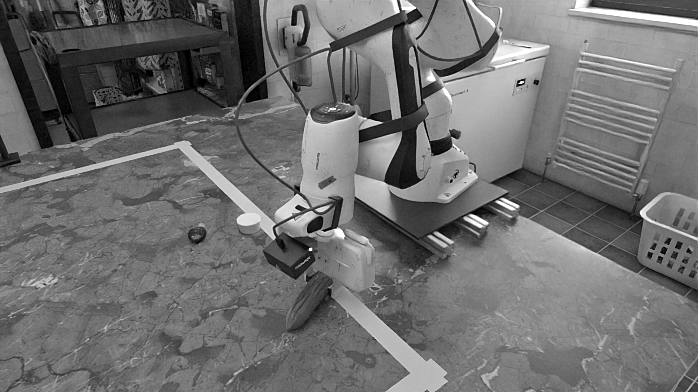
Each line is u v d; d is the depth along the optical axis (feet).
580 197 9.107
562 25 8.532
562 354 2.218
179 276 2.730
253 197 3.536
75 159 4.139
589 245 7.721
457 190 3.321
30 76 12.118
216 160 4.110
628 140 8.222
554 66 8.904
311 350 2.245
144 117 7.006
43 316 2.450
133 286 2.655
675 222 8.014
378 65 2.061
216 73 10.467
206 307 2.504
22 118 5.705
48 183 3.746
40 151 4.293
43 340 2.306
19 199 3.524
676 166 7.727
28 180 3.793
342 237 2.361
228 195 3.563
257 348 2.257
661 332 2.336
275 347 2.262
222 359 2.200
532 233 3.103
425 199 3.235
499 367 2.153
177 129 4.757
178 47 6.062
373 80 8.408
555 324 2.387
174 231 3.140
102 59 5.552
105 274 2.749
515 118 8.955
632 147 8.204
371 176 2.398
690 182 7.633
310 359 2.198
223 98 10.018
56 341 2.300
